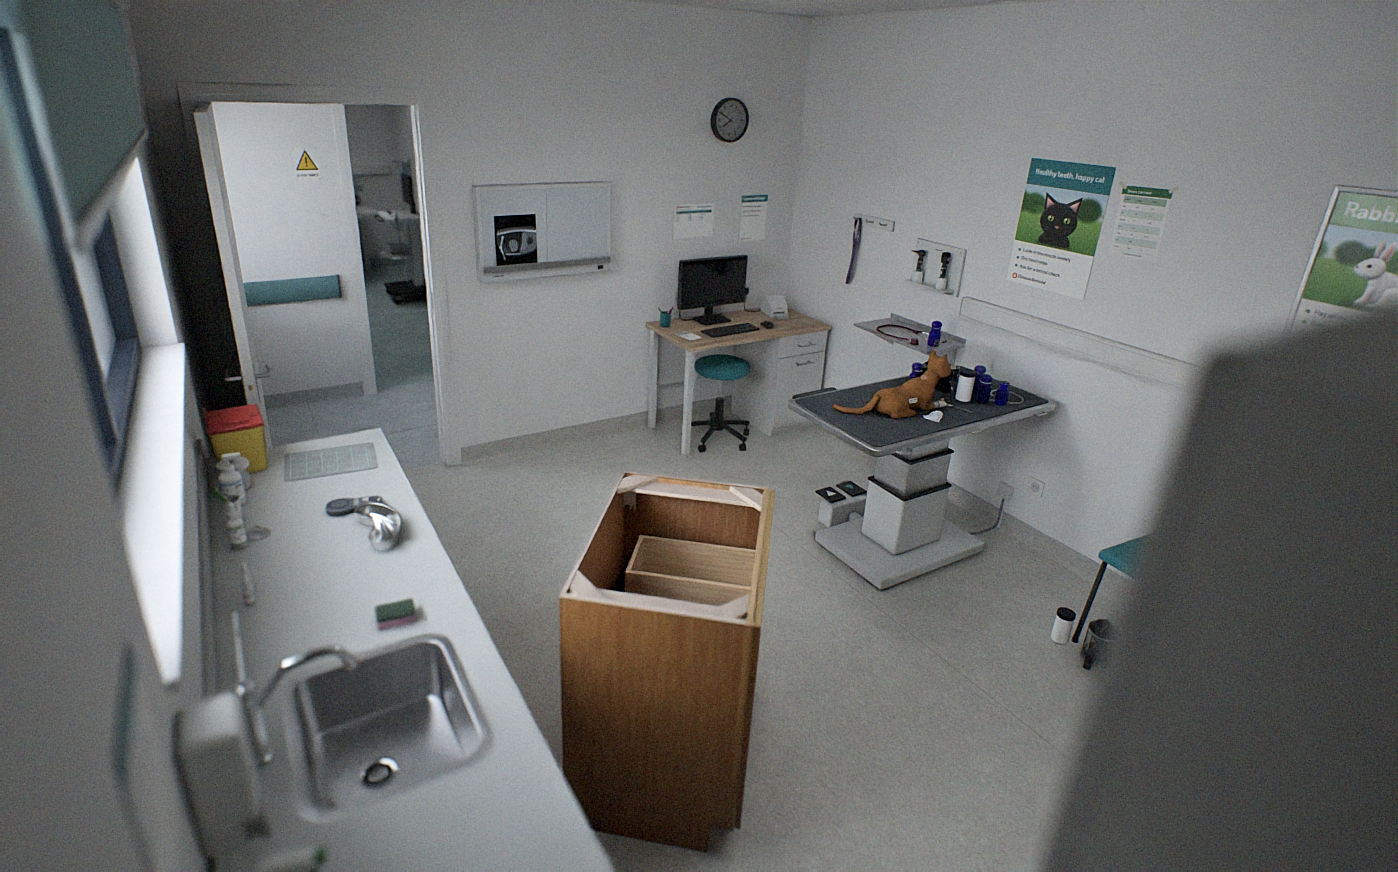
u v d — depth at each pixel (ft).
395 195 29.620
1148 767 1.616
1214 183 9.927
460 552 12.450
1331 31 8.674
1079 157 11.407
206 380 12.461
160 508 5.423
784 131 16.390
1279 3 9.043
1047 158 11.843
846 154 15.544
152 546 4.995
